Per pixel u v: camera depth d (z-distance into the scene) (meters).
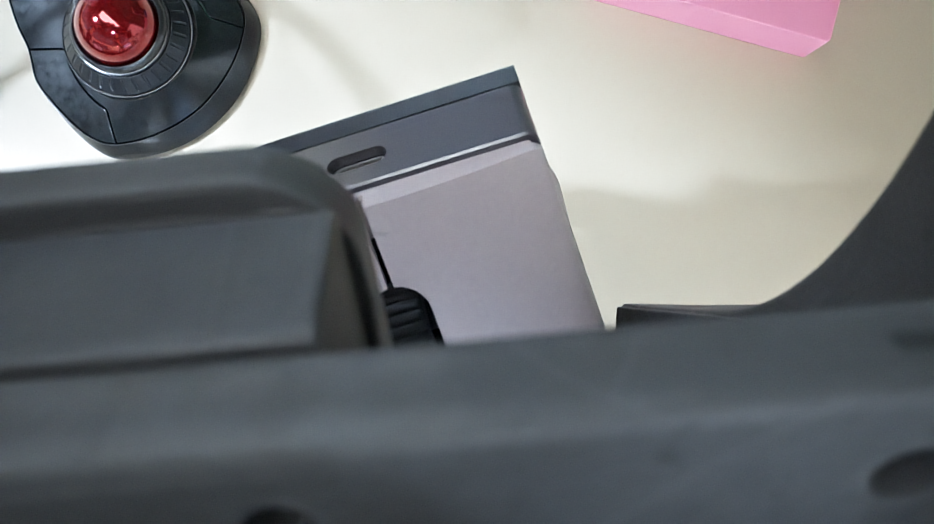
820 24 0.314
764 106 0.336
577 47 0.335
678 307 0.113
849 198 0.335
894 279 0.056
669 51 0.335
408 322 0.110
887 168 0.336
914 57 0.337
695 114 0.335
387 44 0.333
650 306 0.127
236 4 0.322
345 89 0.332
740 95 0.336
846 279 0.062
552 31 0.335
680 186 0.334
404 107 0.117
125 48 0.290
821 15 0.314
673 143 0.335
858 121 0.336
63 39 0.306
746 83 0.336
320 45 0.333
